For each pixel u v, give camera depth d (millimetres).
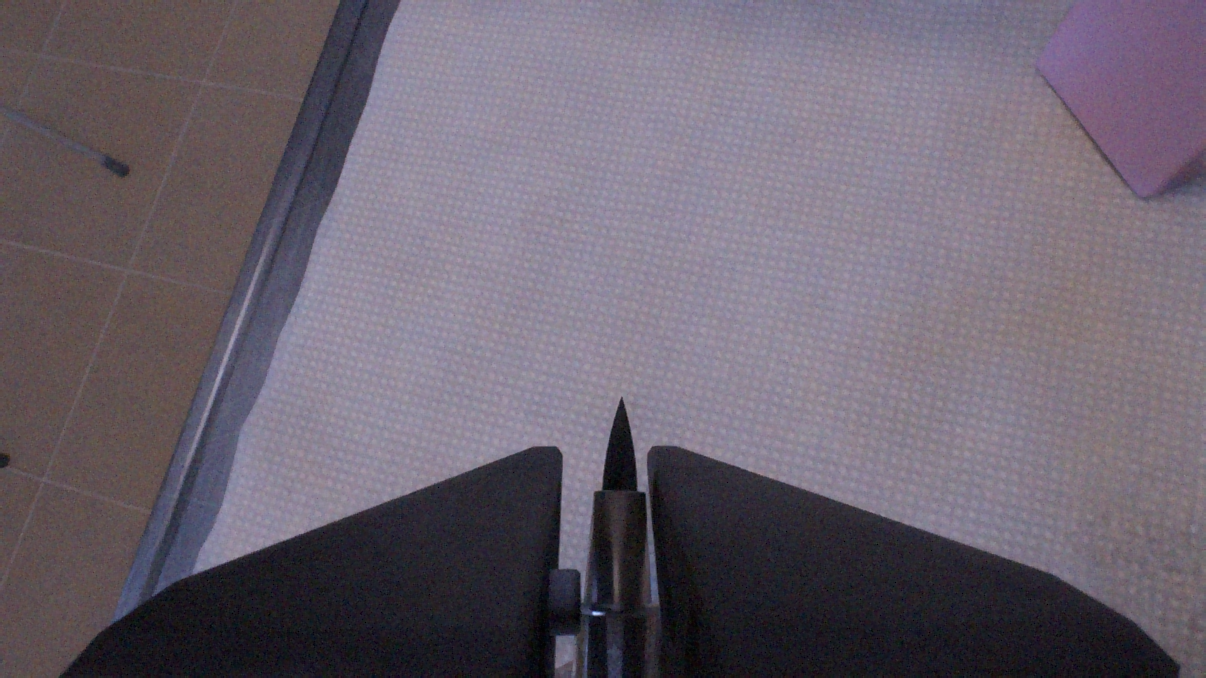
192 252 1160
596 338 160
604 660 86
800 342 153
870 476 144
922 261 153
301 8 1241
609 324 160
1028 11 162
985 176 156
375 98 184
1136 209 149
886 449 145
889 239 155
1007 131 158
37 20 1322
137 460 1091
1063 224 151
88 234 1198
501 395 160
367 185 179
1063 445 142
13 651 1049
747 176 163
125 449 1098
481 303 166
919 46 166
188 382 1108
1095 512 138
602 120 172
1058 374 145
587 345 160
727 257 161
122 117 1243
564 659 146
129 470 1089
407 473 159
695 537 63
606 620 87
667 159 166
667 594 80
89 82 1271
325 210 180
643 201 166
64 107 1267
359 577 54
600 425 155
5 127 1275
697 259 162
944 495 142
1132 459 139
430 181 175
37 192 1233
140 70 1262
